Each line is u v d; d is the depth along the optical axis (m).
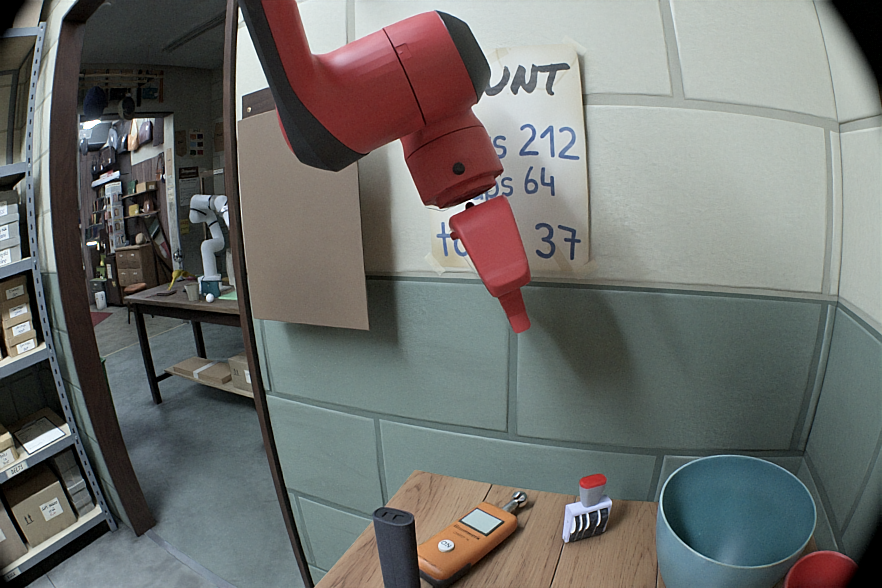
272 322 0.792
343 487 0.826
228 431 2.486
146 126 5.132
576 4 0.470
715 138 0.447
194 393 2.994
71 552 1.279
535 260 0.581
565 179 0.537
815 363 0.442
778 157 0.413
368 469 0.786
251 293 0.724
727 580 0.258
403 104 0.339
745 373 0.494
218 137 4.750
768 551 0.329
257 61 0.677
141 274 5.308
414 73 0.324
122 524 1.560
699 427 0.536
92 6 1.004
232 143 0.727
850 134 0.327
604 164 0.516
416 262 0.650
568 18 0.481
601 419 0.594
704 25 0.407
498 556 0.475
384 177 0.638
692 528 0.408
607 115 0.498
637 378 0.561
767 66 0.384
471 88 0.345
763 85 0.395
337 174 0.605
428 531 0.528
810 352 0.443
